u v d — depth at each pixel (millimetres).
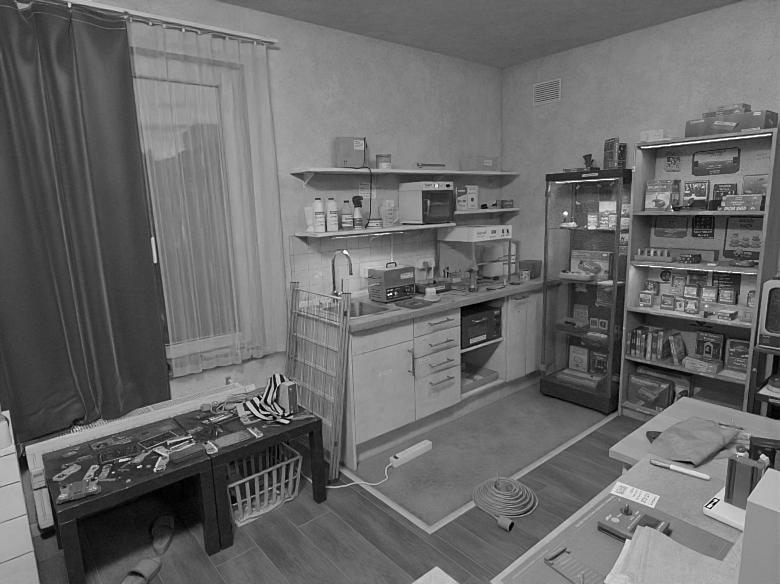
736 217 2894
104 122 2183
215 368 2761
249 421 2376
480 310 3430
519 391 3808
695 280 3110
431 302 2996
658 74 3136
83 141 2134
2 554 1705
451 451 2934
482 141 3969
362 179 3252
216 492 2099
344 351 2586
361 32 3064
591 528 1056
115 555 2143
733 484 1086
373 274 3107
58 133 2072
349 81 3095
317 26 2907
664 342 3105
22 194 2055
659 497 1156
